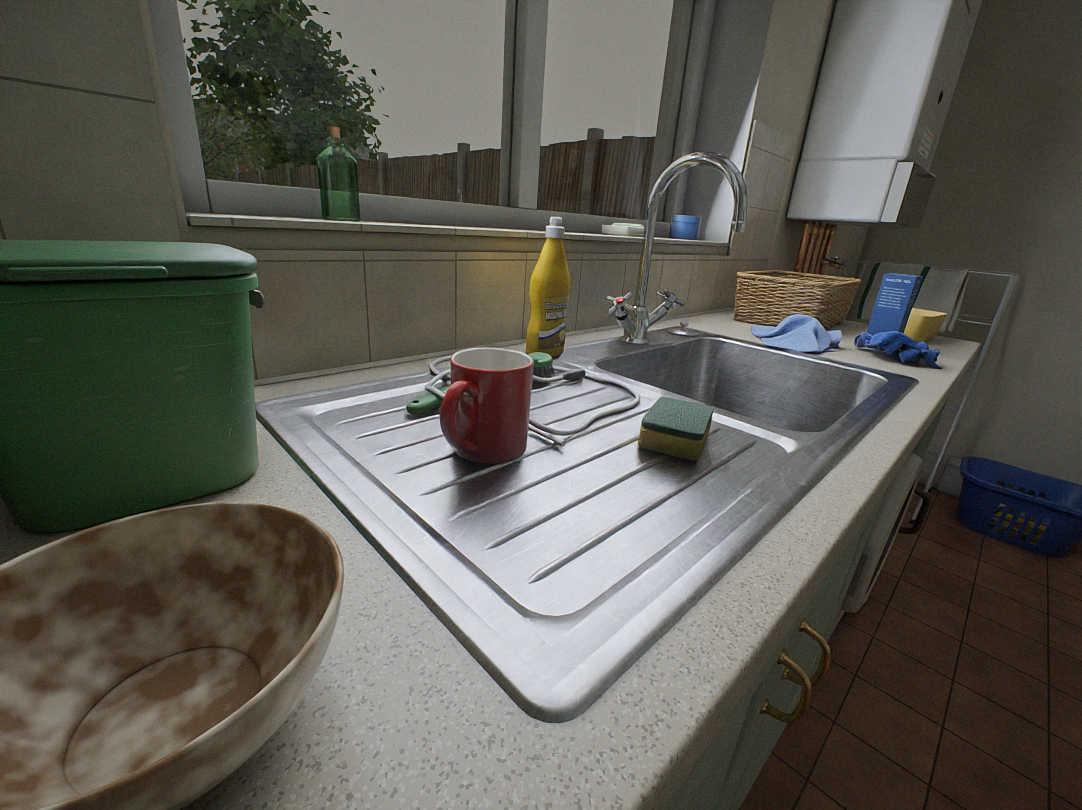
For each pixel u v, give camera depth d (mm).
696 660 256
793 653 684
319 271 611
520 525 366
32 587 202
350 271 639
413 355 747
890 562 1793
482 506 384
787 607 299
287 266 583
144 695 208
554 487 423
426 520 364
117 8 421
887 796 1020
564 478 439
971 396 2211
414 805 183
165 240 494
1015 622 1535
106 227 460
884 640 1433
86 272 264
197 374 331
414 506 381
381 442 482
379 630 260
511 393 425
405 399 599
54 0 394
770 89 1279
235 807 178
